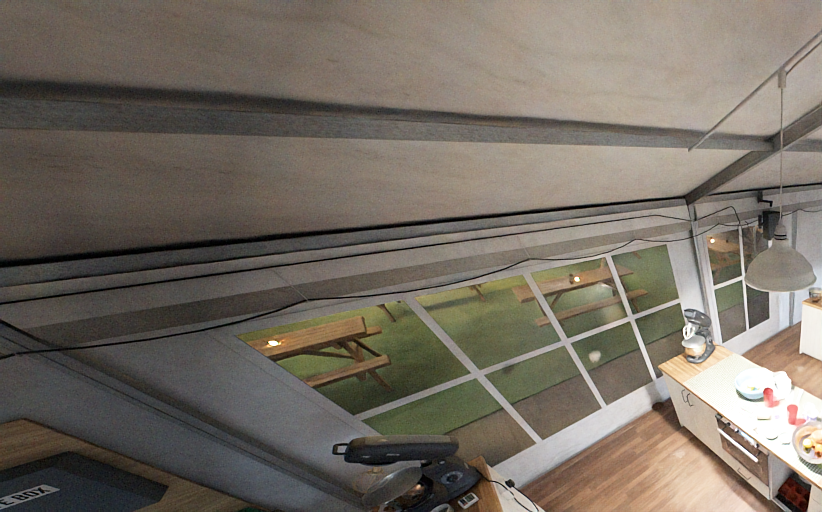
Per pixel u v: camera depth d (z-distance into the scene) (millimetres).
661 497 2507
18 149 609
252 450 1425
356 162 941
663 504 2457
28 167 652
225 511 1410
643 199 2361
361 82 673
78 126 536
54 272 993
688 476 2674
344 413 1630
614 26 704
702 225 2837
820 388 3703
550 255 2007
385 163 986
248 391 1379
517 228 1820
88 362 1089
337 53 592
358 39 575
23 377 1032
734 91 1147
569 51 740
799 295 4823
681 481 2632
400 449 1358
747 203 3161
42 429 1046
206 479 1389
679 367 2576
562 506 2440
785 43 951
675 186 2237
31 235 861
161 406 1211
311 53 580
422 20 572
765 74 1090
